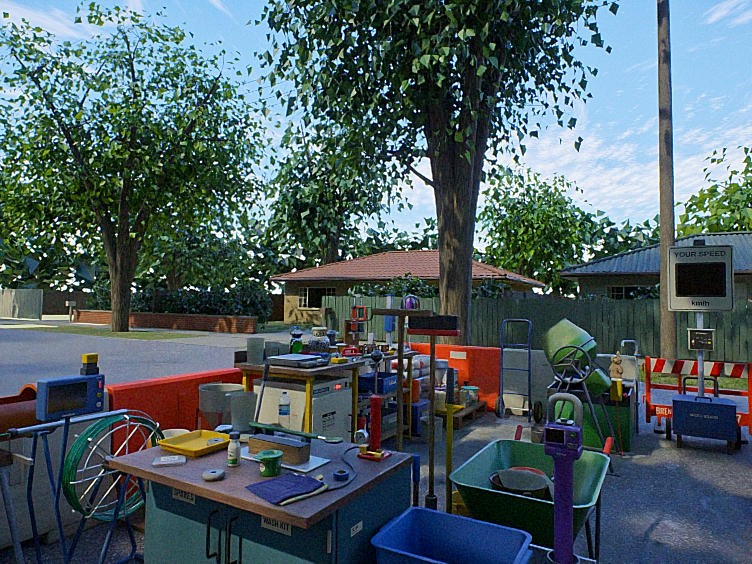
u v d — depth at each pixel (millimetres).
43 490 2678
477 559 1592
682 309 4908
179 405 3491
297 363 3549
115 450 3066
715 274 4783
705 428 4534
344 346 4619
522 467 2549
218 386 3543
